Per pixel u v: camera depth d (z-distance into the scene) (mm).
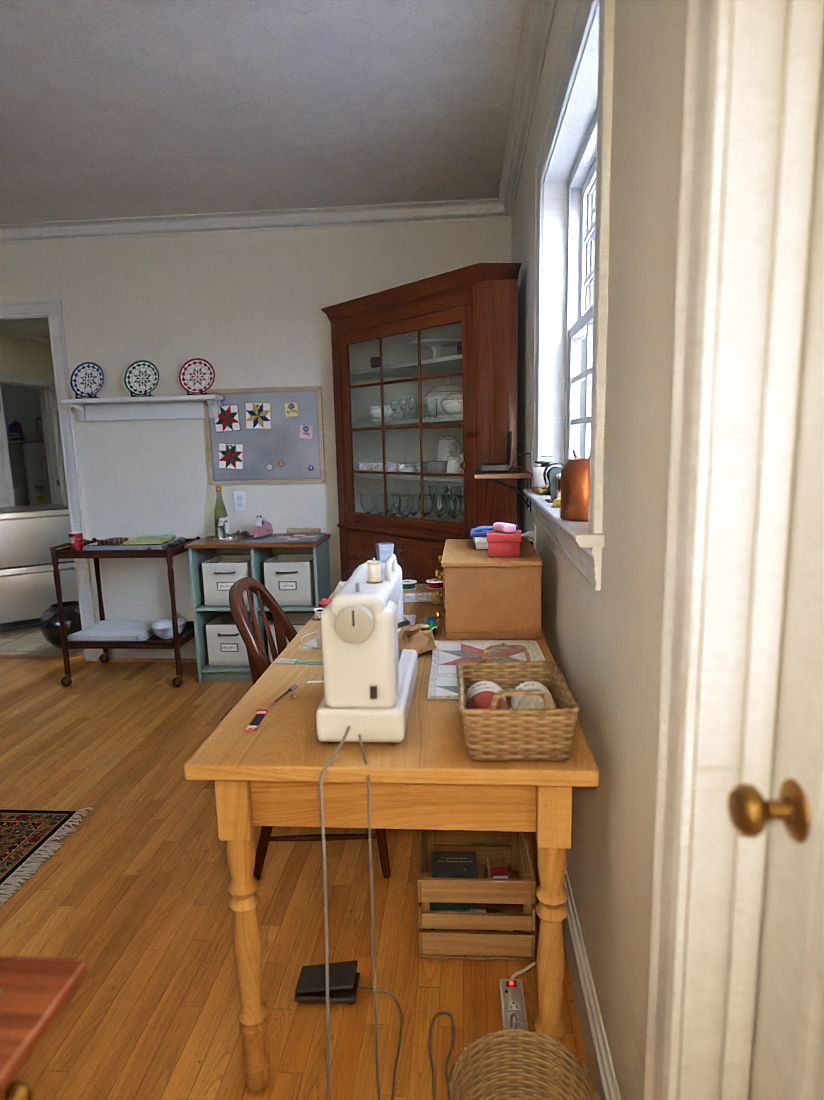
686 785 808
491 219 3749
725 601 762
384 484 3567
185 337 3990
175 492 4154
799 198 677
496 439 2985
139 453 4130
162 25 2089
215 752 1309
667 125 879
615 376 1198
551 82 2011
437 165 3208
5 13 2014
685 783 808
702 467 745
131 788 2729
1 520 4920
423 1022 1600
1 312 4037
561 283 2282
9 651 4634
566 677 1829
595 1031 1385
